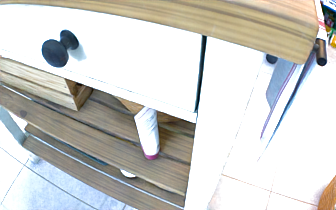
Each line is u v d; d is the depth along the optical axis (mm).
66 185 953
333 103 1196
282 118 362
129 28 212
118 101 602
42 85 573
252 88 203
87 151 521
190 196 452
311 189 917
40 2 188
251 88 203
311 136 1075
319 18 249
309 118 1139
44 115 579
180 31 192
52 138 898
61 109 590
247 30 137
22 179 959
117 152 519
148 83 258
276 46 136
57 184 954
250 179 963
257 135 1088
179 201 756
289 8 122
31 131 917
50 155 854
